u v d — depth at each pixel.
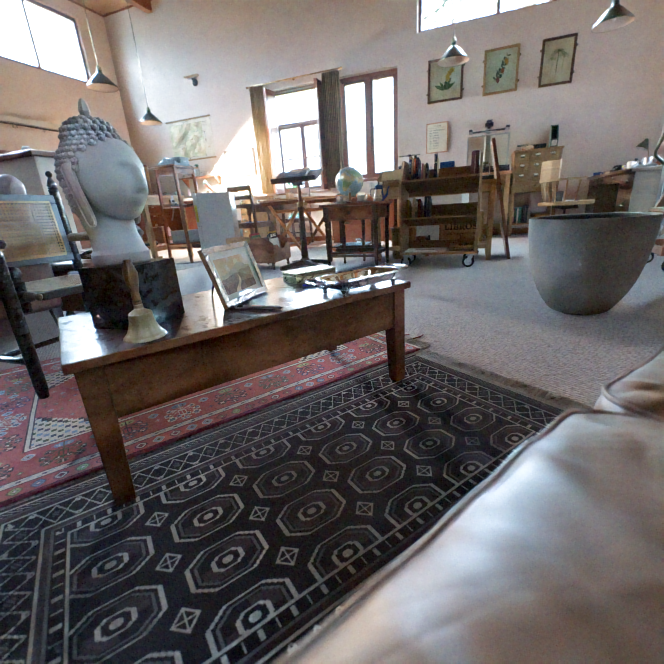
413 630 0.167
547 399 1.046
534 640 0.153
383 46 5.599
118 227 0.780
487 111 5.403
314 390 1.192
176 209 7.576
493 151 3.207
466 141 5.617
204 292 1.163
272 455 0.878
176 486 0.798
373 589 0.206
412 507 0.699
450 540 0.223
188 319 0.863
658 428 0.294
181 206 4.745
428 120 5.704
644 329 1.511
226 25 6.306
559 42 4.877
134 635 0.515
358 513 0.694
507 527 0.214
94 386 0.678
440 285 2.561
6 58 5.696
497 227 5.783
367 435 0.929
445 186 3.221
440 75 5.455
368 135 6.177
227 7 6.207
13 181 1.906
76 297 2.238
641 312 1.719
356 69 5.827
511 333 1.569
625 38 4.654
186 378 0.784
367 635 0.173
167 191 7.817
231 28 6.293
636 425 0.301
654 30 4.543
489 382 1.153
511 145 5.433
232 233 4.702
